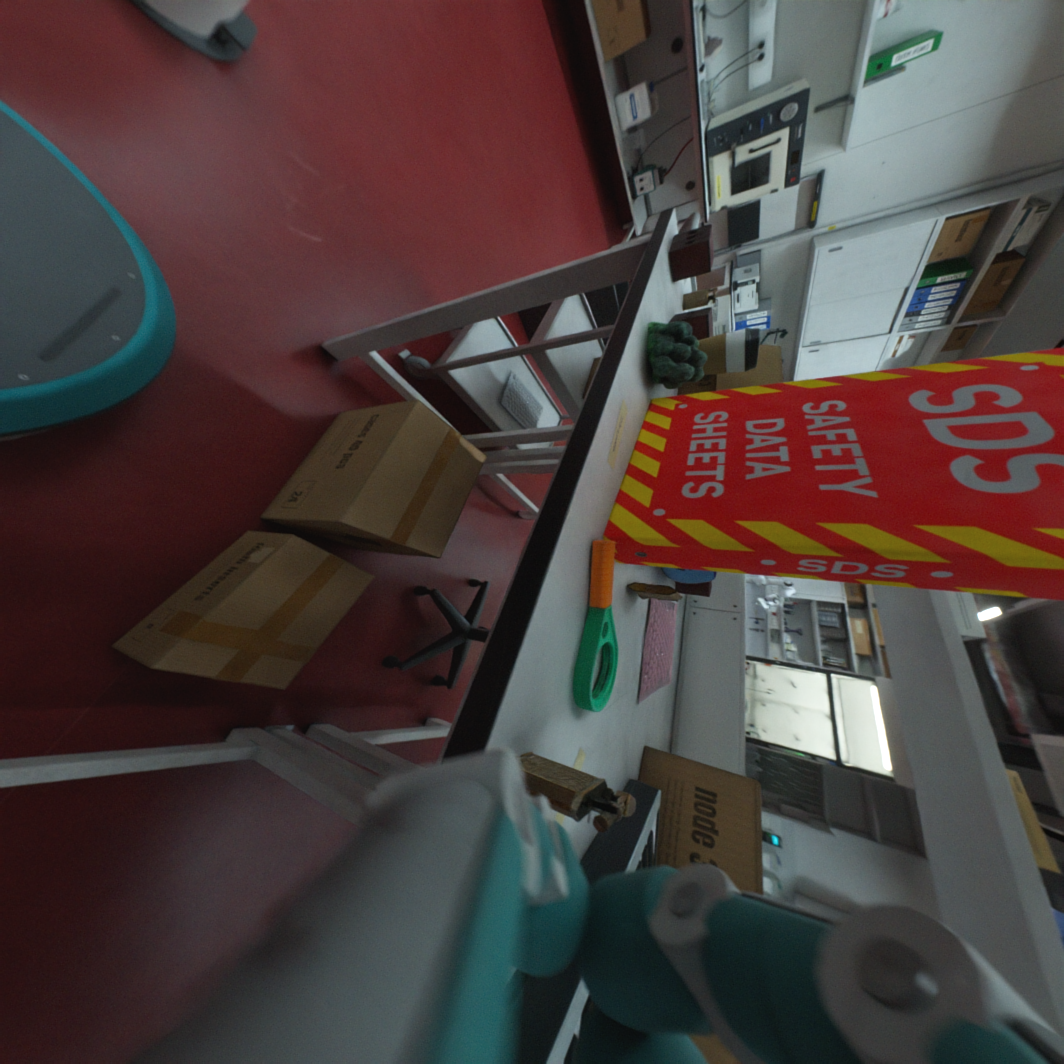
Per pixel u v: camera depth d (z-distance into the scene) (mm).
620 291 1849
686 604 715
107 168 666
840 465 263
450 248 1445
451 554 1470
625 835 279
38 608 606
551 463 1315
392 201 1205
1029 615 4159
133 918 706
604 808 146
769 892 3570
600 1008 62
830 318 3585
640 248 595
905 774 3518
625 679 347
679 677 639
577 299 1236
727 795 362
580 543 246
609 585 255
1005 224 2685
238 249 840
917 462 244
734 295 3454
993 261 2955
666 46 2392
